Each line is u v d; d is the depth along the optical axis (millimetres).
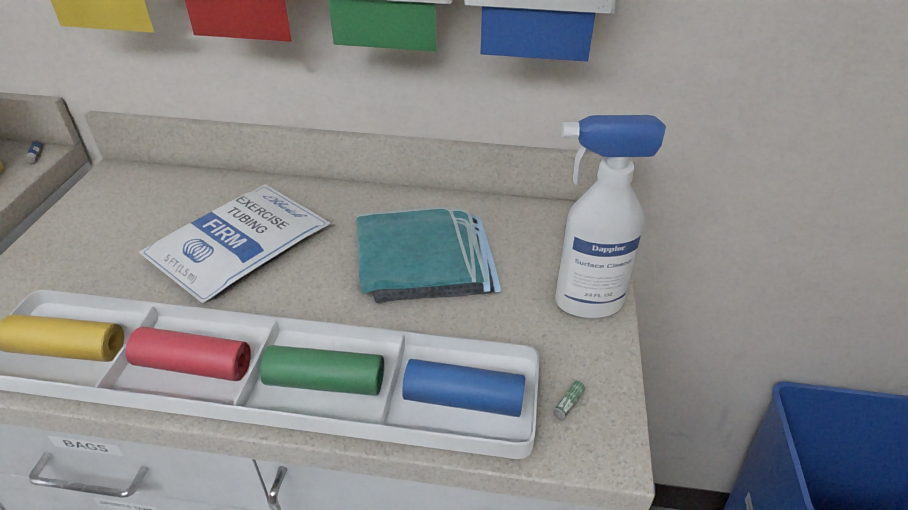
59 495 862
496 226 921
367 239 867
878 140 863
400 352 711
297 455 655
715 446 1361
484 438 649
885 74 805
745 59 818
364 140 953
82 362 720
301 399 684
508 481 628
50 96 1003
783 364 1169
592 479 620
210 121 986
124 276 835
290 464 714
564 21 710
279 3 745
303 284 826
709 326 1134
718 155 912
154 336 695
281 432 657
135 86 980
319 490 744
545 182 954
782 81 829
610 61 845
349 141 958
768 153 899
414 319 780
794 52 803
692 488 1472
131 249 876
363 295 811
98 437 738
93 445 752
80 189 984
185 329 759
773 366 1176
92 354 699
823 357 1143
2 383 680
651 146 640
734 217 977
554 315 787
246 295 809
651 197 975
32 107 1003
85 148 1075
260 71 931
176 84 967
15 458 807
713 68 831
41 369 712
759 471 1188
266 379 675
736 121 875
